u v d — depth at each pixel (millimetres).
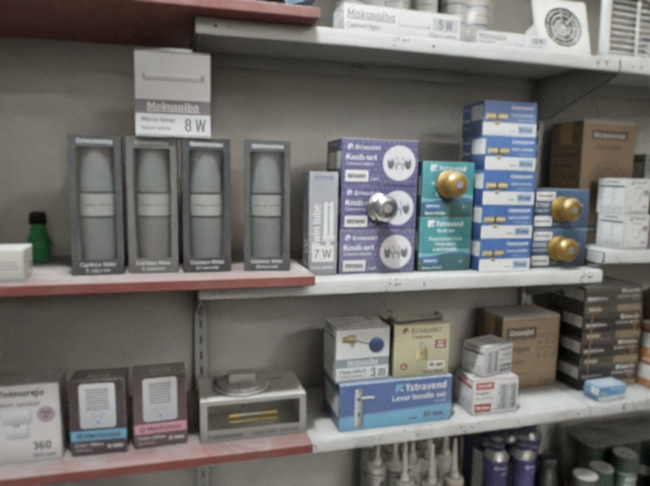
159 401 1022
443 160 1438
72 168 939
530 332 1395
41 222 1106
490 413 1252
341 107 1343
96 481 1296
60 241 1205
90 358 1256
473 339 1299
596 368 1403
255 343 1361
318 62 1291
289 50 1191
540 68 1322
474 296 1519
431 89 1402
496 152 1179
